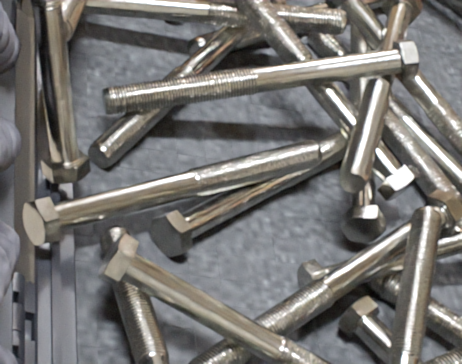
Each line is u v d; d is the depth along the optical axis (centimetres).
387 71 52.1
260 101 55.9
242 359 44.8
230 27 55.1
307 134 55.5
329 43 58.5
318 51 58.9
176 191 47.6
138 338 42.7
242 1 53.6
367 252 47.9
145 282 43.1
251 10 53.4
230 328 43.7
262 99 56.0
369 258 47.7
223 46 54.4
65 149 46.6
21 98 63.3
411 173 51.0
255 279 49.0
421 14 64.5
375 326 47.6
